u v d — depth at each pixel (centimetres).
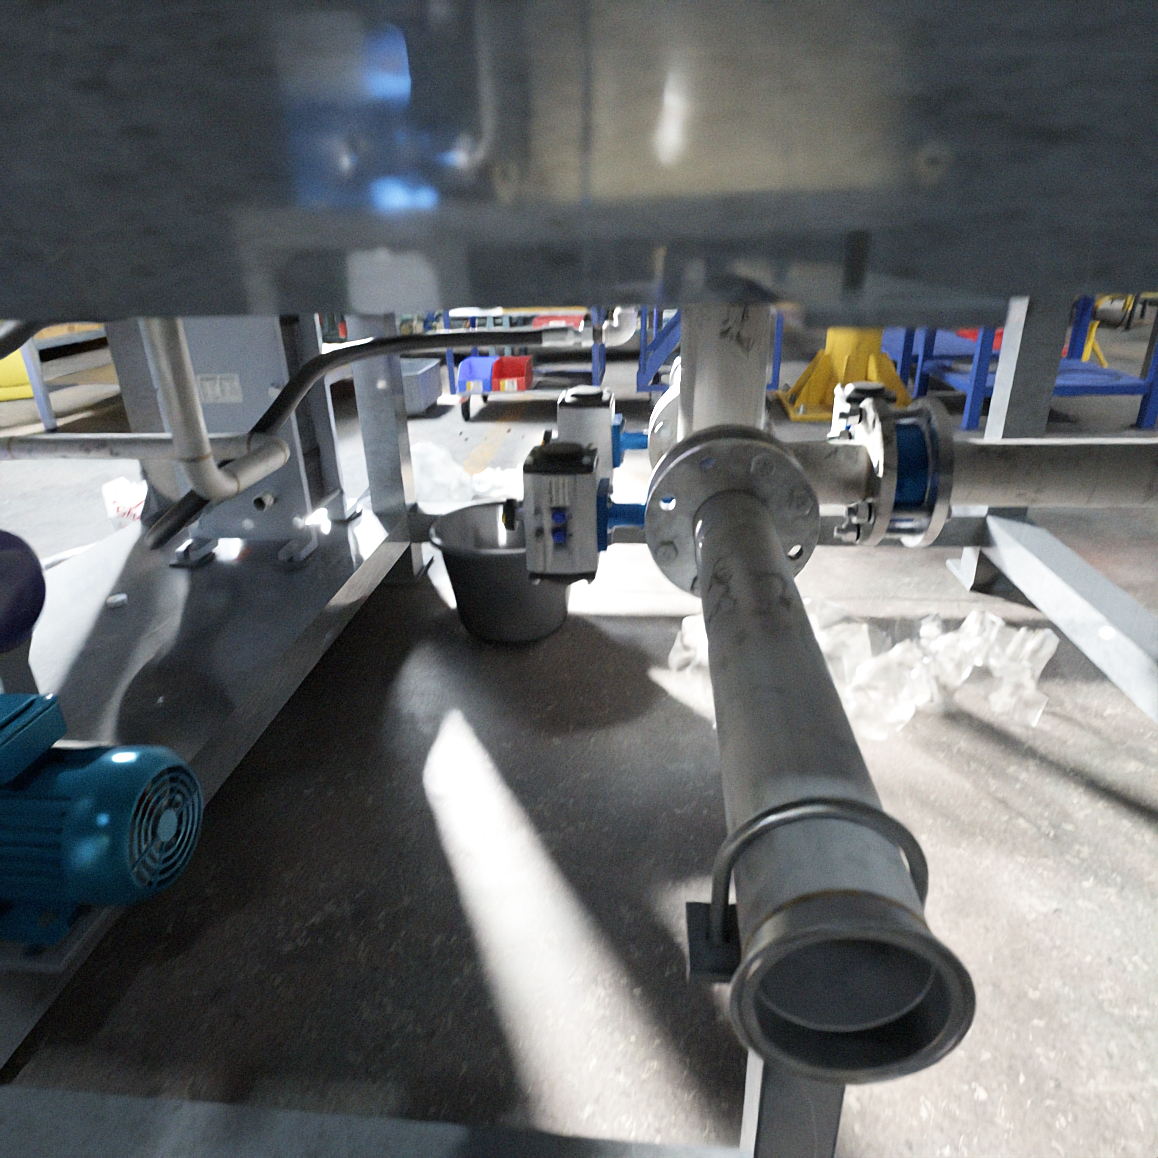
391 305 27.3
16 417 416.1
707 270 25.9
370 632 177.7
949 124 23.6
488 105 24.6
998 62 22.8
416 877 109.5
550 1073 83.5
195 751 106.1
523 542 186.6
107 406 436.6
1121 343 532.6
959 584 191.3
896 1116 78.4
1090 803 119.0
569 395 125.0
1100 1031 85.9
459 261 26.5
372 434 187.1
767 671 53.0
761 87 23.6
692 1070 83.3
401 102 24.8
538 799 123.7
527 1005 90.9
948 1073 82.2
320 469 183.4
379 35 24.1
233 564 167.1
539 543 94.4
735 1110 79.4
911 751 132.0
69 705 117.7
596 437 124.8
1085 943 96.3
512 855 112.8
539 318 526.7
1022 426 171.6
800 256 25.4
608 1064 84.2
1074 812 117.3
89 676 125.5
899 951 39.6
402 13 23.8
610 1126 78.3
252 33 24.4
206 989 94.1
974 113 23.4
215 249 27.2
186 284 27.8
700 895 105.0
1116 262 24.6
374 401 183.8
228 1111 62.1
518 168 25.2
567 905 104.1
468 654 167.0
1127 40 22.3
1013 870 107.3
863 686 150.8
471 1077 83.3
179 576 162.0
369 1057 85.7
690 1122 78.5
